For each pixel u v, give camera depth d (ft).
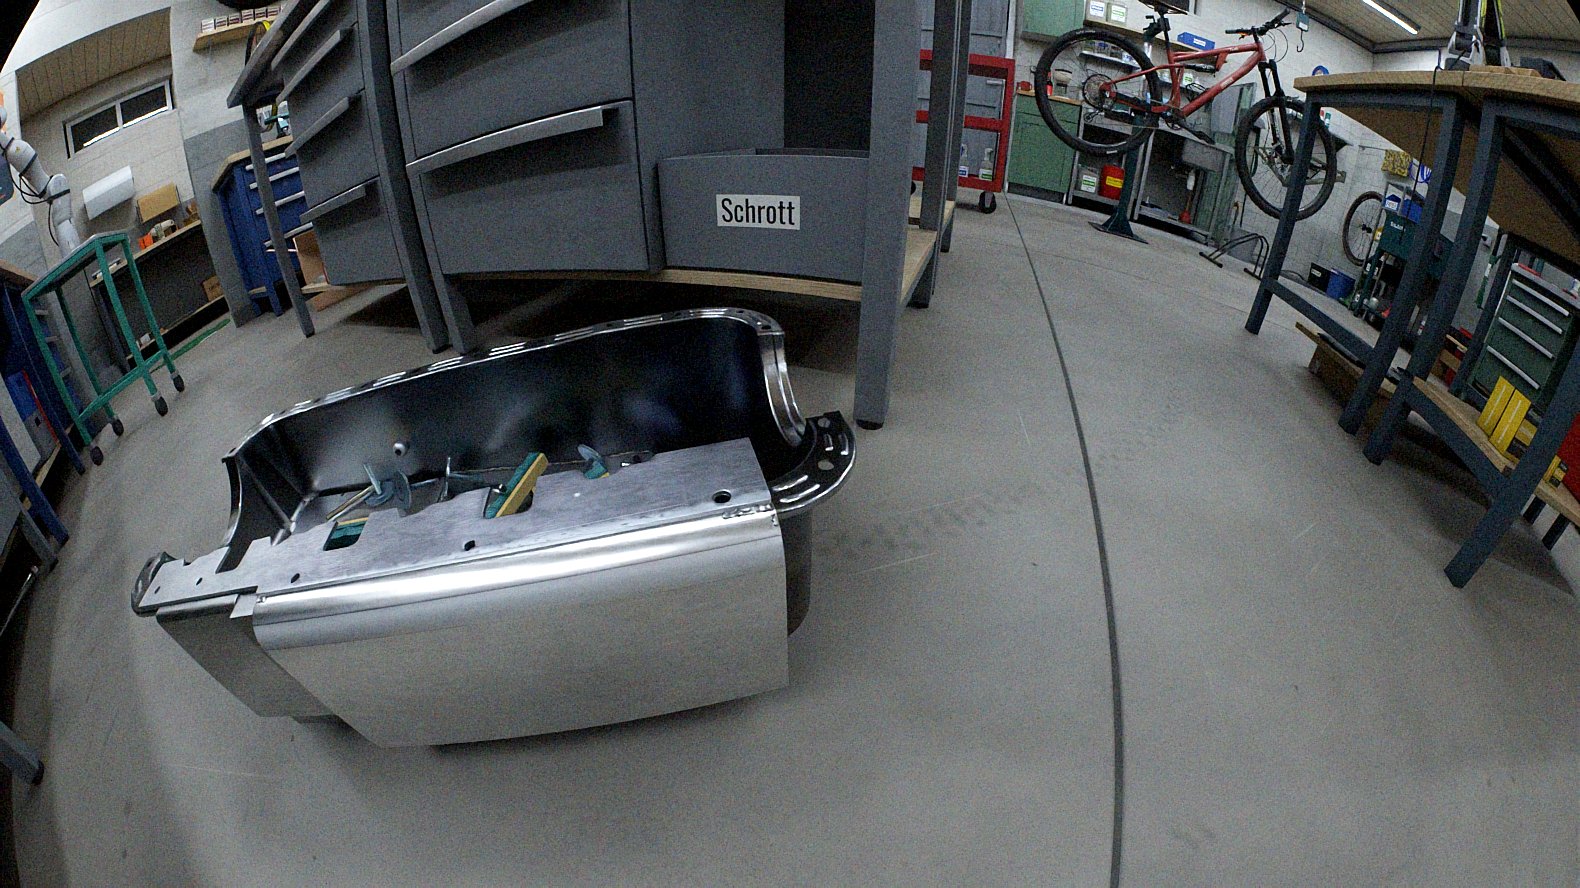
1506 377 2.534
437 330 2.749
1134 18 8.227
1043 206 9.904
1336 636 1.090
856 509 1.660
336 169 2.080
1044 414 2.181
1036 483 1.777
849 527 1.593
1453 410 1.213
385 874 0.645
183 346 5.574
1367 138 6.245
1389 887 0.405
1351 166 7.248
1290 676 1.021
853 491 1.733
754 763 0.997
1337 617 1.151
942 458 1.891
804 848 0.847
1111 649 1.203
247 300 5.230
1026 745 1.007
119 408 3.197
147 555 1.167
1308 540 1.477
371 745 0.884
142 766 0.484
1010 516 1.634
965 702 1.110
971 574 1.435
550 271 2.131
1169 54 4.977
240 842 0.528
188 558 1.226
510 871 0.736
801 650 1.237
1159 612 1.280
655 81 1.552
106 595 0.878
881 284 1.640
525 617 0.647
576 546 0.672
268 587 0.532
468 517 0.698
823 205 1.658
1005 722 1.059
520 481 1.265
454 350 2.848
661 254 1.989
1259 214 9.896
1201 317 3.901
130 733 0.529
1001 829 0.855
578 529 0.687
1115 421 2.163
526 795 0.881
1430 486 1.787
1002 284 3.890
